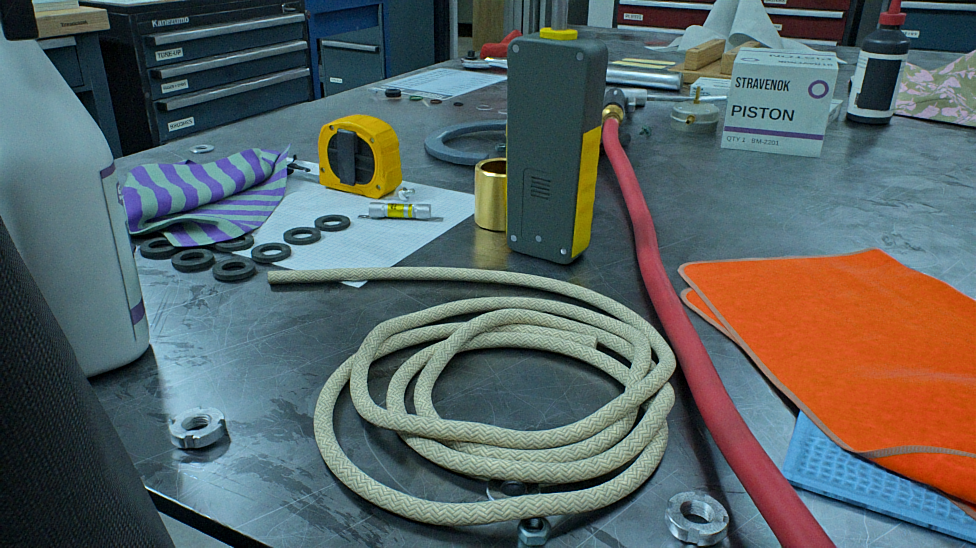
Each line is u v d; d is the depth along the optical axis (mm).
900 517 349
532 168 570
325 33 2698
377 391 434
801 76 822
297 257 593
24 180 384
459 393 433
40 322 249
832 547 290
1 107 381
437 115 997
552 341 468
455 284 556
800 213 695
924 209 707
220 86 2196
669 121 984
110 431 301
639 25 3467
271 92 2376
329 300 531
